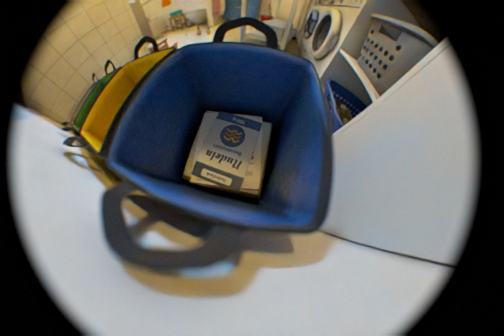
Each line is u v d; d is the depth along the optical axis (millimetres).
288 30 454
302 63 175
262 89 298
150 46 525
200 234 147
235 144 372
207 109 444
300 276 70
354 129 244
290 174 227
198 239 128
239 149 369
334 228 232
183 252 50
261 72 239
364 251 86
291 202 187
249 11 927
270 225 99
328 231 251
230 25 129
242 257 111
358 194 191
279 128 404
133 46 338
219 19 1106
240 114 442
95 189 68
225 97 362
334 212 262
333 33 215
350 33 131
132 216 92
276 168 343
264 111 394
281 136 360
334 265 78
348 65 296
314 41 462
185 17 1028
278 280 67
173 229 125
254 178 352
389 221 73
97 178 95
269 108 372
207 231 169
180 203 93
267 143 381
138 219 95
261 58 196
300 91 233
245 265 93
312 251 137
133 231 67
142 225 89
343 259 86
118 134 108
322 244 168
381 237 75
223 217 94
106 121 205
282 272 82
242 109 409
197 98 365
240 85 300
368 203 148
